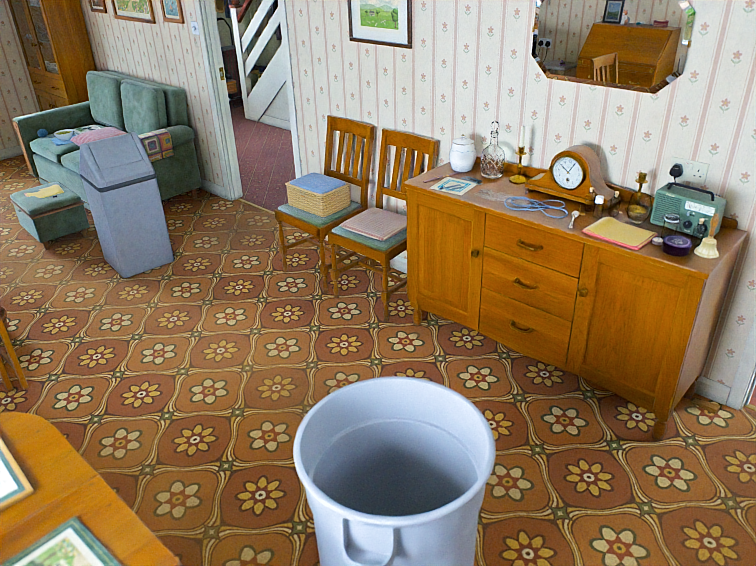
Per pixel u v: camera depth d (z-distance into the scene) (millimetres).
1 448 1665
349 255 3807
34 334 3471
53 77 5657
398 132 3463
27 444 1694
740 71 2261
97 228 4031
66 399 2984
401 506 2201
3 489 1547
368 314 3539
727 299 2622
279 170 5606
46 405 2951
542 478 2478
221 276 3970
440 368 3099
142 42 5026
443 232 2961
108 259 4097
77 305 3723
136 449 2686
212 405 2916
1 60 5861
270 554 2220
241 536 2289
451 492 2041
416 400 1961
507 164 3059
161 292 3822
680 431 2674
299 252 4220
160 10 4669
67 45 5478
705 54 2317
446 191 2875
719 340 2717
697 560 2143
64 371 3173
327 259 4121
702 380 2834
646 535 2236
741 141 2350
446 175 3052
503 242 2738
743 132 2333
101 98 5236
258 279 3922
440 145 3352
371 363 3151
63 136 5029
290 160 5827
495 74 2955
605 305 2511
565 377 3008
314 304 3648
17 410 2926
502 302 2880
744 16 2186
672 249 2271
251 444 2691
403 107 3423
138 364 3205
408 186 2978
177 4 4452
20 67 5998
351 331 3399
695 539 2215
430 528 1539
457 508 1518
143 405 2930
